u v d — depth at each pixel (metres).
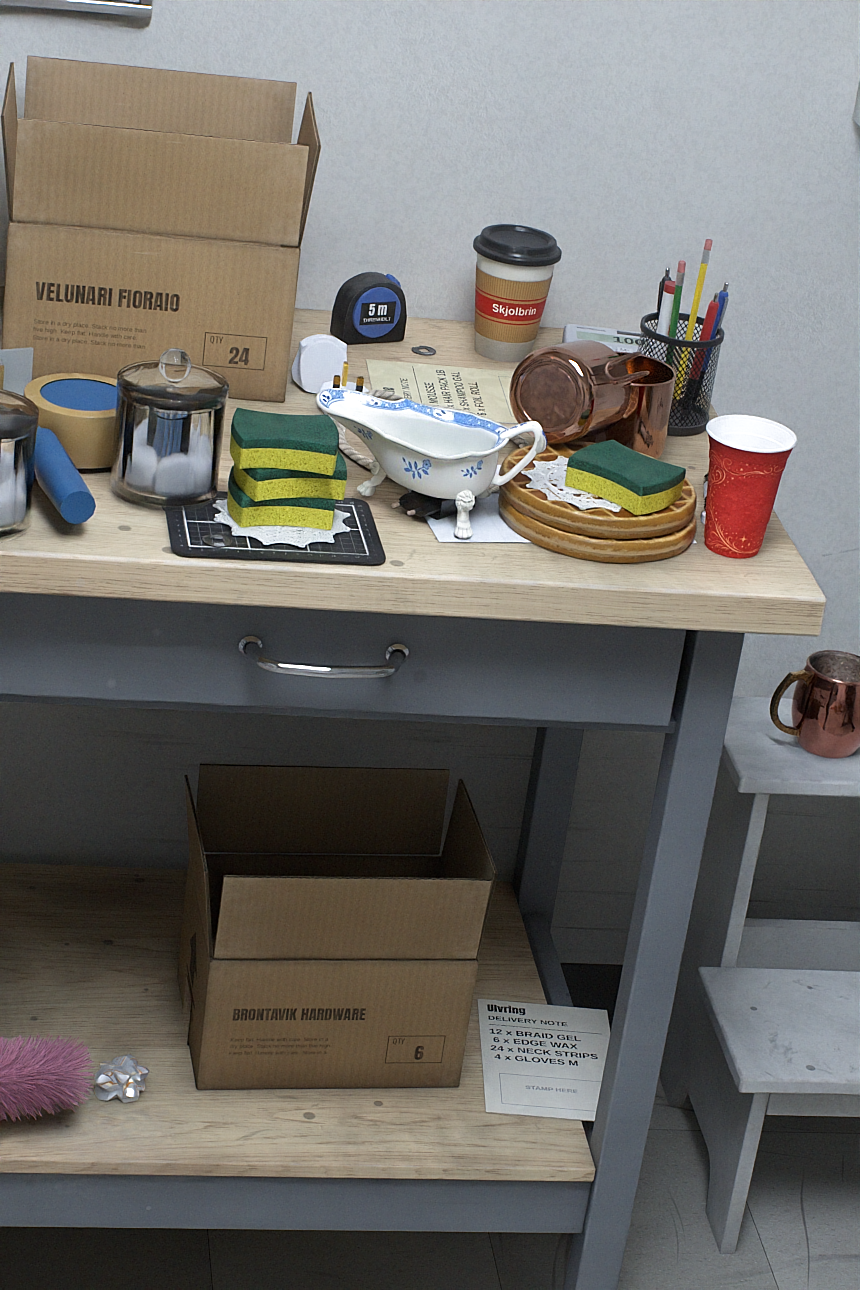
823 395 2.926
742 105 2.763
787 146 2.790
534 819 3.008
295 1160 2.576
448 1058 2.695
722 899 2.983
